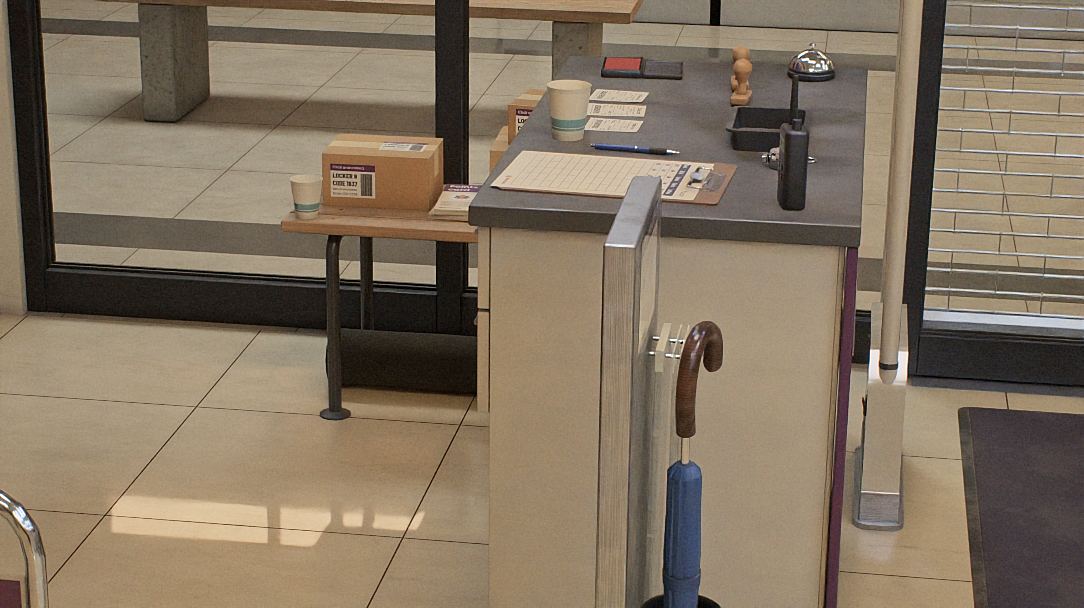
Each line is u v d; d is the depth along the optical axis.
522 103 4.645
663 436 2.877
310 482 4.447
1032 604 3.945
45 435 4.670
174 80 7.296
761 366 3.077
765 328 3.058
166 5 7.213
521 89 7.899
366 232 4.642
